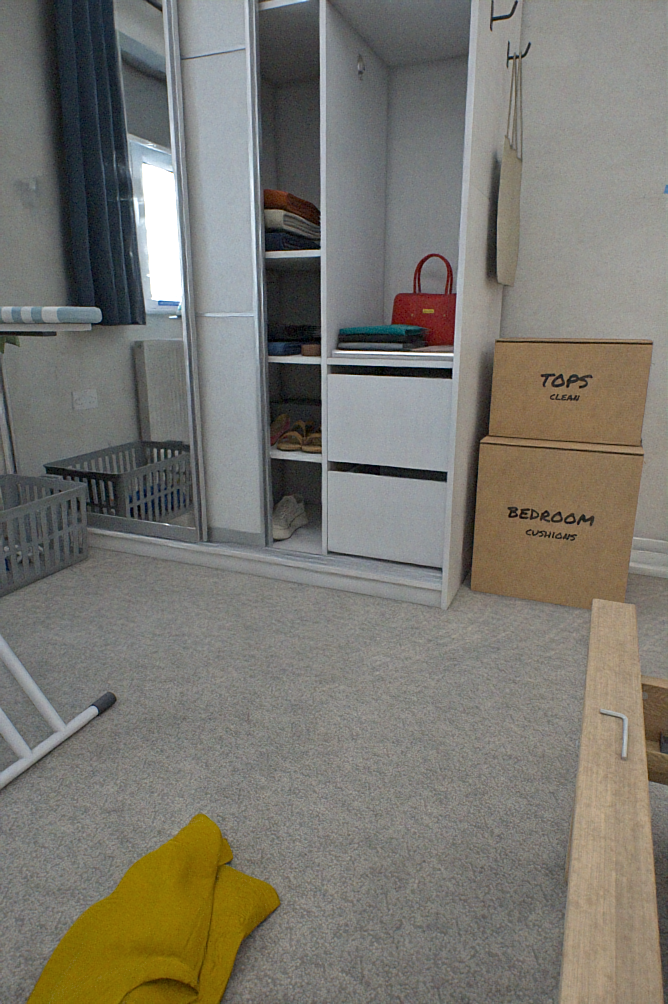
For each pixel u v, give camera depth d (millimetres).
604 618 886
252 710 1453
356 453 2038
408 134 2246
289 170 2443
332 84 1826
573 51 2019
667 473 2222
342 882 1011
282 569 2162
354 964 883
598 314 2180
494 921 947
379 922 945
